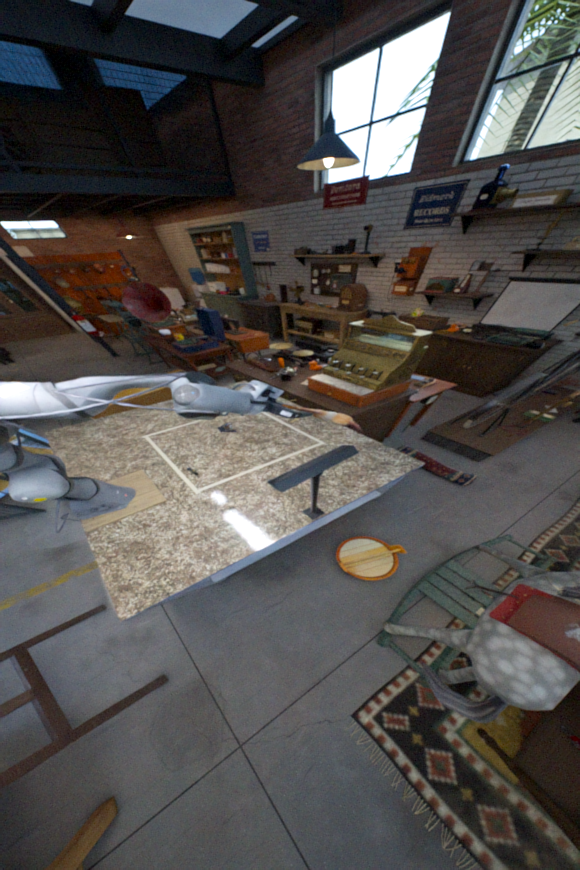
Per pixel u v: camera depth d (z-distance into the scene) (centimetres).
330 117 132.5
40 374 379.0
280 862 73.5
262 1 155.3
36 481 62.2
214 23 182.8
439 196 207.3
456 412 253.7
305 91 211.6
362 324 121.2
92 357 430.1
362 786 83.1
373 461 107.4
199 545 80.5
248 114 251.3
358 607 123.4
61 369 391.5
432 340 261.0
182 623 121.1
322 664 107.4
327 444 117.6
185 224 439.8
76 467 112.1
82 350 462.9
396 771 85.2
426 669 83.8
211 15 176.3
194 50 195.2
